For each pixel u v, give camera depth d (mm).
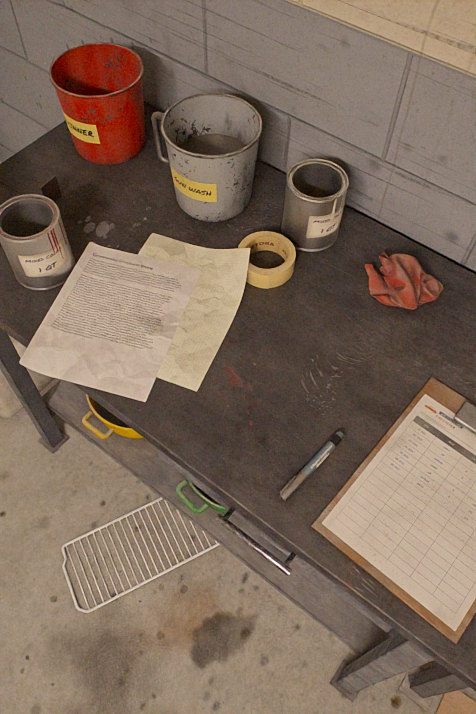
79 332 1008
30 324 1017
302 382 963
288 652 1569
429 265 1099
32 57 1549
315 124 1116
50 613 1612
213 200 1095
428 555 816
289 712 1496
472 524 839
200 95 1093
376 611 791
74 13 1330
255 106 1179
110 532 1730
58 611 1615
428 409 935
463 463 888
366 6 903
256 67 1112
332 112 1073
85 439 1884
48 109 1672
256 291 1062
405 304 1029
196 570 1676
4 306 1037
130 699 1507
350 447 904
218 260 1084
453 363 986
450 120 942
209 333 1011
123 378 962
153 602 1630
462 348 1002
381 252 1115
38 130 1788
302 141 1164
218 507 1481
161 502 1779
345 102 1042
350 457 895
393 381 966
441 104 933
